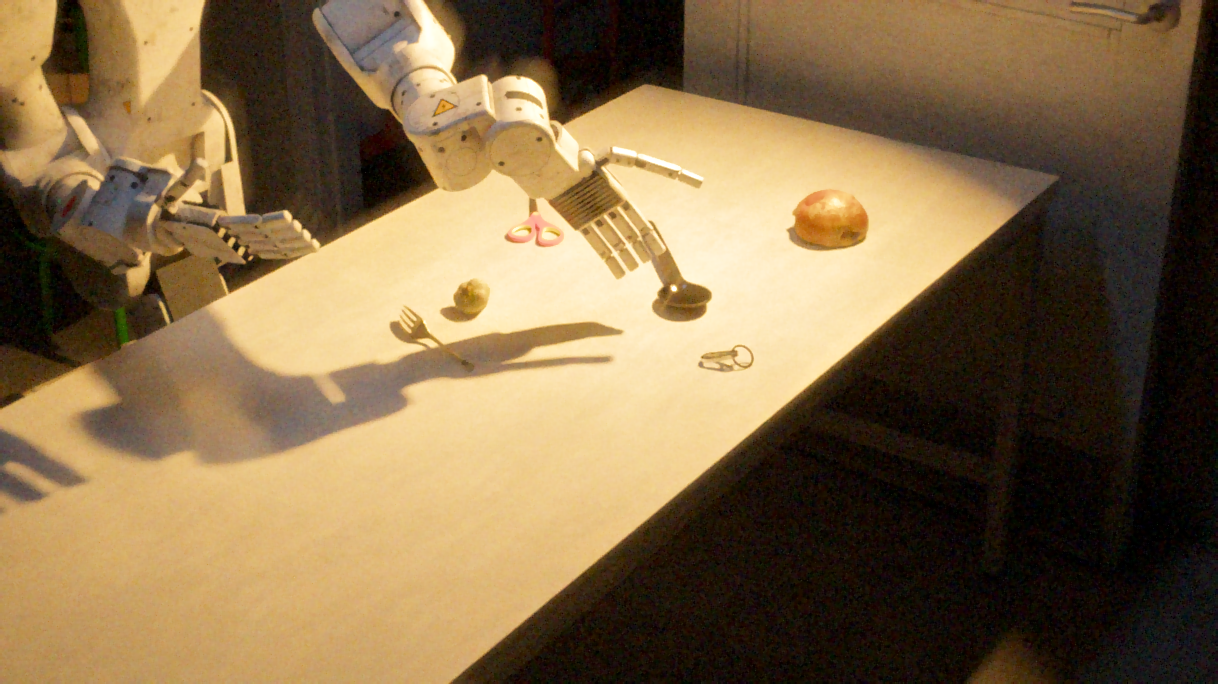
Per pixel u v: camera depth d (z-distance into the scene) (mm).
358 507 1882
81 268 2485
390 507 1882
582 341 2214
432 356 2180
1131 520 2988
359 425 2033
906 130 2961
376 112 4181
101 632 1691
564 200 2175
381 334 2231
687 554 3074
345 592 1748
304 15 3703
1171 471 3086
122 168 2065
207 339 2220
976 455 2946
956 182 2664
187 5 2354
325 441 2002
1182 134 2646
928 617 2915
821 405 2188
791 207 2582
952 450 2960
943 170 2705
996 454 2890
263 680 1628
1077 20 2686
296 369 2151
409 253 2443
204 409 2065
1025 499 3064
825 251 2448
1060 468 2995
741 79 3131
